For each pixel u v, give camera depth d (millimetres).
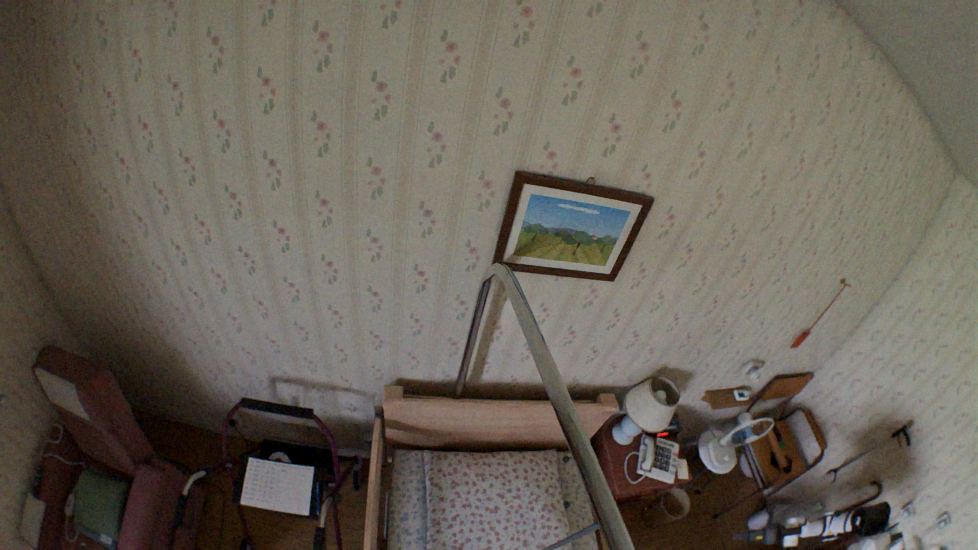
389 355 1278
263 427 1666
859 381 1470
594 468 448
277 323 1140
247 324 1136
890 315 1313
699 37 641
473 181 864
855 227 1029
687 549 1694
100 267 904
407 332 1201
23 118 465
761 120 768
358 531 1565
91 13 398
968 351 722
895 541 497
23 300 751
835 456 1504
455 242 978
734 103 743
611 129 793
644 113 768
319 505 1171
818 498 1520
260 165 778
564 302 1157
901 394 1139
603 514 398
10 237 650
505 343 1271
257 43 593
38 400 788
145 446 1054
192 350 1225
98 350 1227
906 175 856
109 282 954
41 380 694
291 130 734
